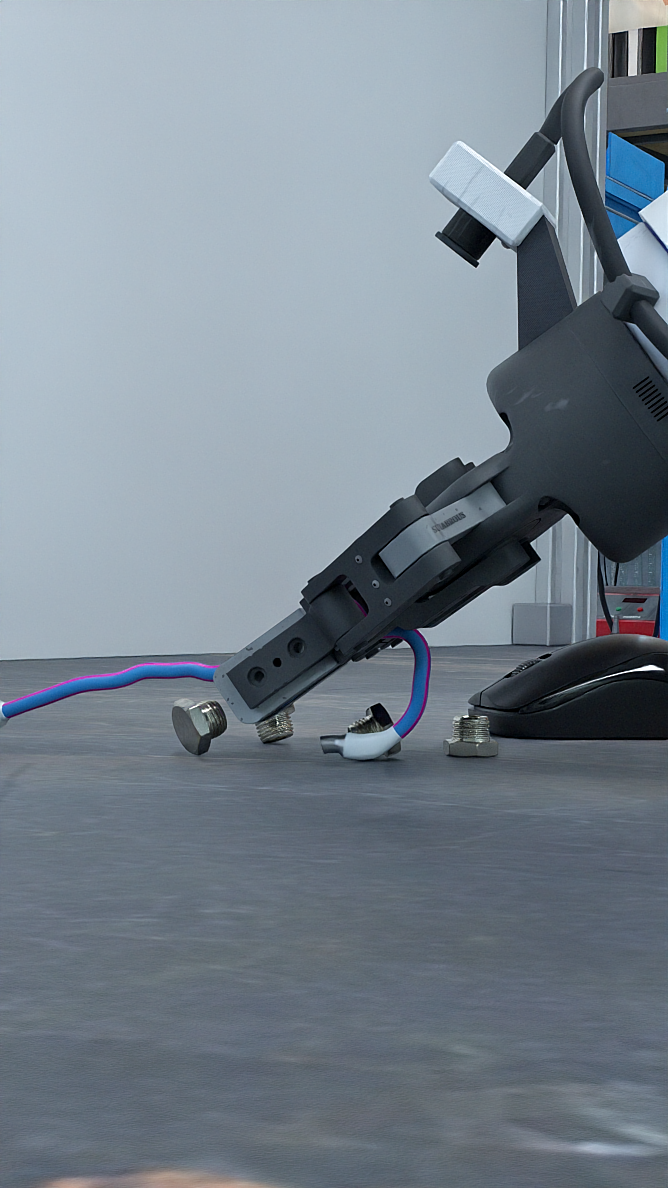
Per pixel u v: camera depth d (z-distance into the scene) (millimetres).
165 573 1525
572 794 623
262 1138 241
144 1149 235
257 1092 262
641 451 664
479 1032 298
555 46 1915
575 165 654
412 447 1768
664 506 676
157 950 357
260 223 1602
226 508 1578
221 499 1573
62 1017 303
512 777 671
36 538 1421
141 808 566
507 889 434
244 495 1594
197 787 622
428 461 1787
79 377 1450
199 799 590
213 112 1555
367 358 1714
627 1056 285
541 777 673
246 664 710
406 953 359
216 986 328
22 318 1406
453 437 1816
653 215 670
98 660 1437
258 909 402
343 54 1679
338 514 1688
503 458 671
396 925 387
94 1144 237
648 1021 308
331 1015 308
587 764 722
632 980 339
